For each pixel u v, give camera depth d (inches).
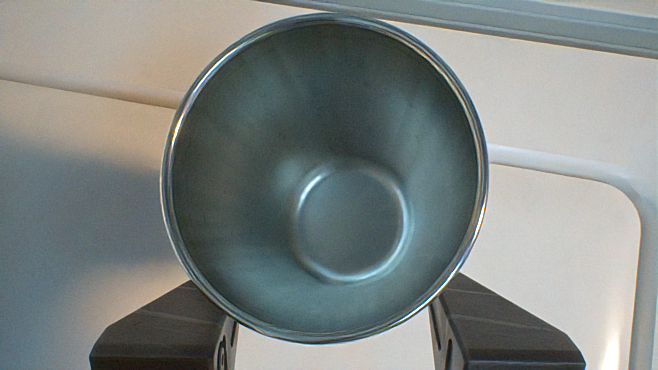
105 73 13.18
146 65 13.15
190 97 6.41
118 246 12.20
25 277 12.20
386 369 11.27
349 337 5.80
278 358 11.46
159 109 13.00
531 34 13.80
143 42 13.28
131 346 5.57
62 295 12.06
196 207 6.72
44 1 13.71
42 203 12.54
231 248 7.16
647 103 12.11
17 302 12.10
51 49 13.42
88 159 12.69
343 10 14.41
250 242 7.76
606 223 11.60
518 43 12.68
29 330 11.95
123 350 5.53
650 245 11.61
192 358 5.48
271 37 6.52
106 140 12.77
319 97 7.71
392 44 6.43
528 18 13.23
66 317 11.95
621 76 12.28
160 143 12.66
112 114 12.92
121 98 13.46
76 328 11.89
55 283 12.13
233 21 13.23
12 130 12.98
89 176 12.60
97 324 11.87
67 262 12.21
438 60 6.18
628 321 11.28
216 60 6.44
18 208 12.55
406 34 6.27
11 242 12.40
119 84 13.14
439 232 7.13
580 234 11.58
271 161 8.29
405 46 6.33
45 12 13.65
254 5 13.35
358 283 8.88
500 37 12.77
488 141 12.18
